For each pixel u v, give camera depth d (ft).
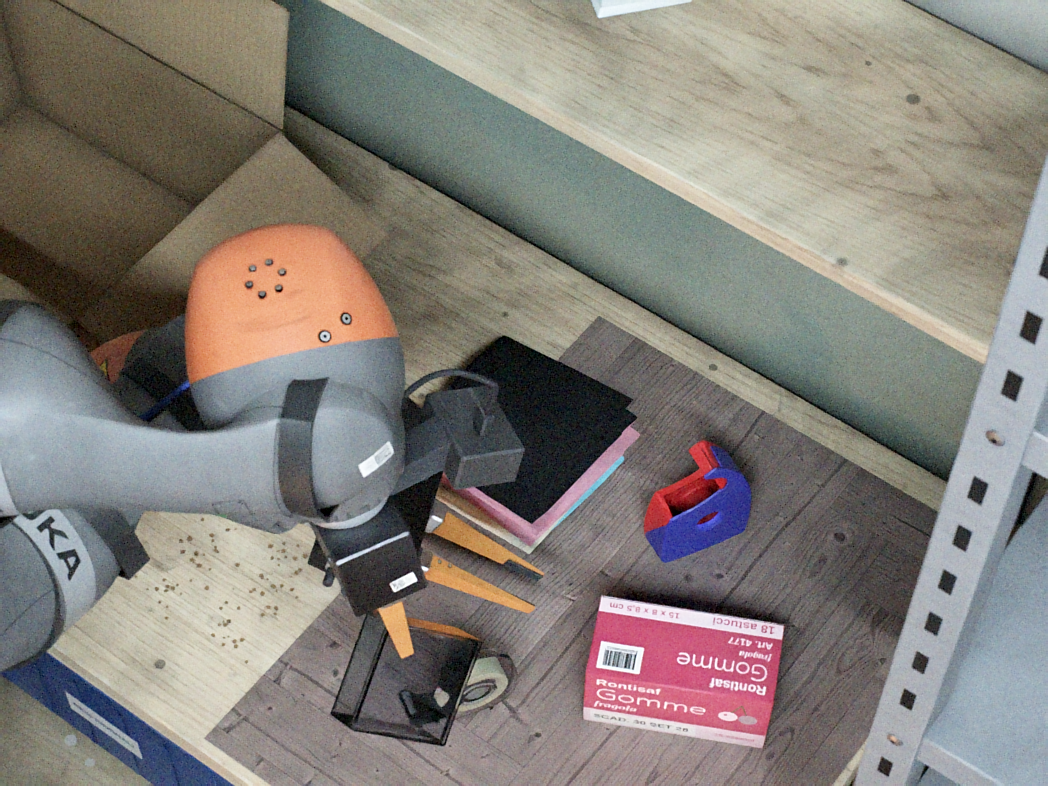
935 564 4.258
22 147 7.486
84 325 6.277
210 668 6.408
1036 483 6.547
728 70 5.326
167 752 8.332
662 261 6.945
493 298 7.153
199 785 8.415
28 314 4.608
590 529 6.669
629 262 7.061
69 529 5.266
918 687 4.619
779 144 5.196
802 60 5.345
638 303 7.192
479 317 7.110
